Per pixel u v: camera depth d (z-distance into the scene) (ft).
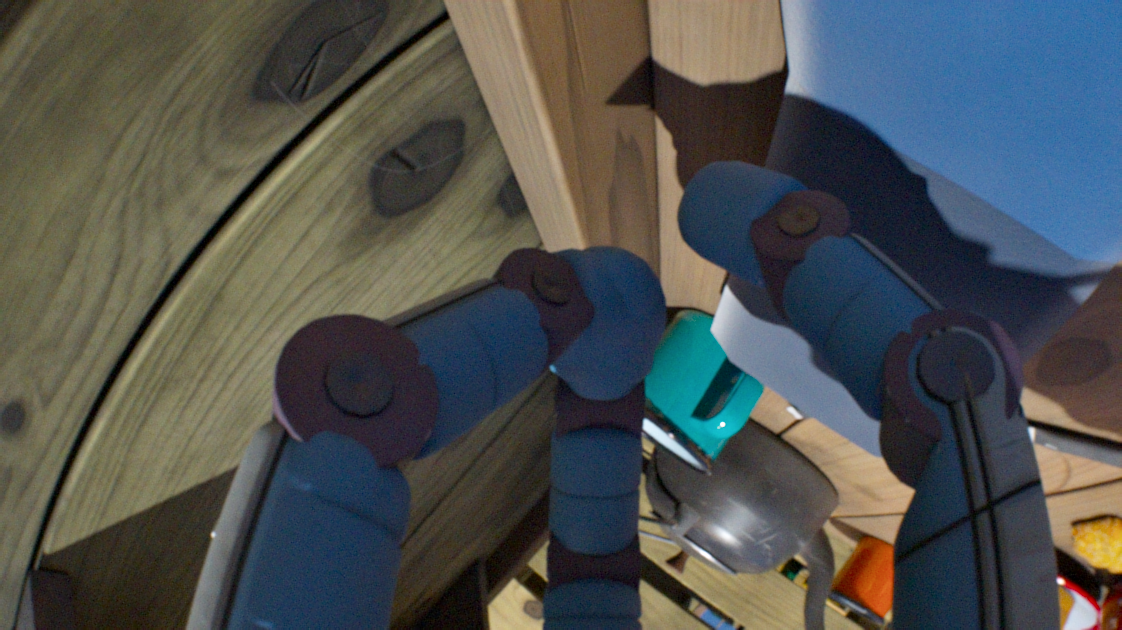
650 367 0.287
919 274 0.306
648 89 0.539
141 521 0.345
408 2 0.342
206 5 0.211
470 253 0.624
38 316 0.192
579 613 0.242
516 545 1.700
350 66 0.339
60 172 0.175
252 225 0.345
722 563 1.245
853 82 0.232
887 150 0.251
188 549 0.425
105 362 0.263
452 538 1.215
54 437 0.227
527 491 1.546
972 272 0.262
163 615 0.410
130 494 0.324
